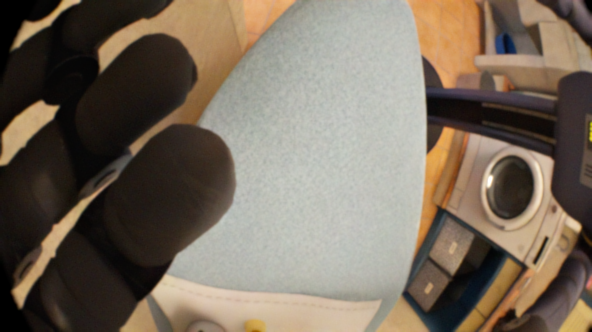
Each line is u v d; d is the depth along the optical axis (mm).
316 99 169
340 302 240
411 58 175
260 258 198
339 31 156
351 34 159
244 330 224
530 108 342
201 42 310
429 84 858
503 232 794
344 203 200
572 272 92
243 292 204
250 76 153
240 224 184
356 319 261
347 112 177
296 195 188
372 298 254
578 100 113
